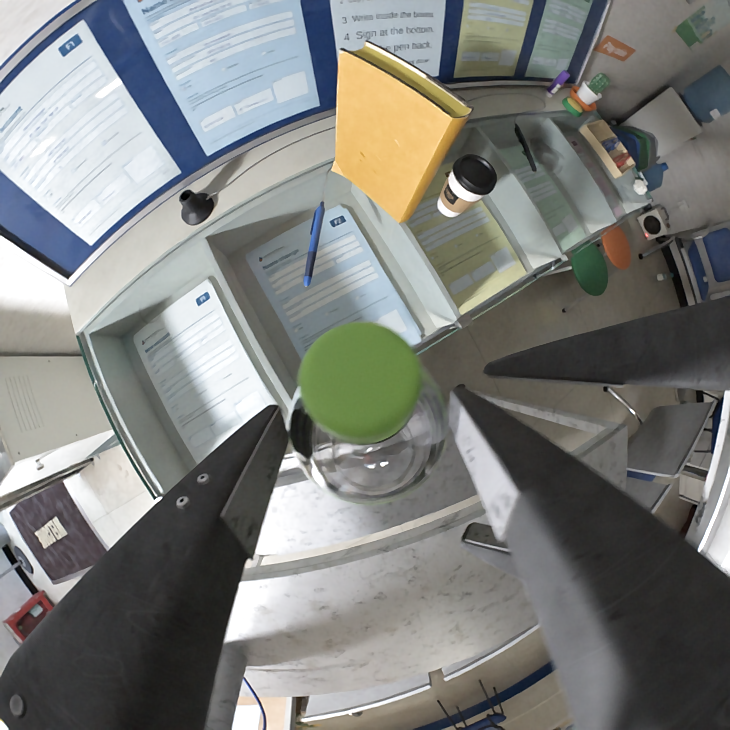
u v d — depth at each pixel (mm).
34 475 423
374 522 947
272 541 904
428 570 373
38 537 965
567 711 819
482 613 389
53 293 391
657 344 64
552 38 282
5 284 245
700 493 1359
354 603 360
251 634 339
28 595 756
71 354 630
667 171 1090
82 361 661
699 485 1376
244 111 296
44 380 467
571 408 1400
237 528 55
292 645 348
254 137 349
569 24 233
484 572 385
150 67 155
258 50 214
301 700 630
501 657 1430
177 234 357
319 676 354
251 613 340
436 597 376
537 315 1360
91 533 1062
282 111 329
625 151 445
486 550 101
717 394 1340
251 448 77
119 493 1109
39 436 387
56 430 454
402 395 59
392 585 366
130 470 1122
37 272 309
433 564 373
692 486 1473
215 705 189
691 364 55
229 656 310
